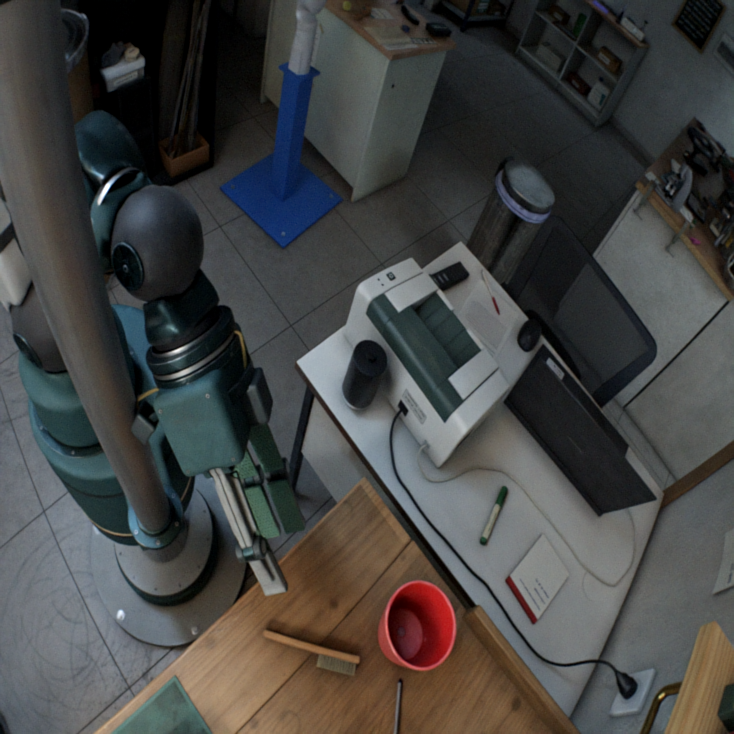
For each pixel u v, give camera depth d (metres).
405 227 2.494
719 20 3.020
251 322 1.937
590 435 0.914
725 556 0.727
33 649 1.132
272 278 2.075
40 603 1.205
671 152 2.199
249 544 0.432
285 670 0.606
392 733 0.603
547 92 4.151
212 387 0.363
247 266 2.066
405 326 0.961
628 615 0.939
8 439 1.392
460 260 1.352
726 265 1.712
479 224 2.031
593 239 3.073
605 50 3.797
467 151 3.074
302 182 2.413
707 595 0.708
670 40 3.515
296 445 1.341
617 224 1.997
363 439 0.995
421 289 1.036
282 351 1.917
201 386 0.363
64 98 0.191
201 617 1.331
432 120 3.138
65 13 1.211
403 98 2.153
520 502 1.034
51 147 0.195
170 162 2.067
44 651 1.144
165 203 0.332
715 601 0.672
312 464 1.328
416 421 0.998
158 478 0.547
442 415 0.920
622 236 2.000
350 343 1.087
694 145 1.538
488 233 1.974
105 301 0.307
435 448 0.981
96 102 1.575
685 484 1.094
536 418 1.069
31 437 1.429
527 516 1.022
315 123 2.425
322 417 1.148
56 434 0.613
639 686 0.696
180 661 0.568
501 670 0.687
